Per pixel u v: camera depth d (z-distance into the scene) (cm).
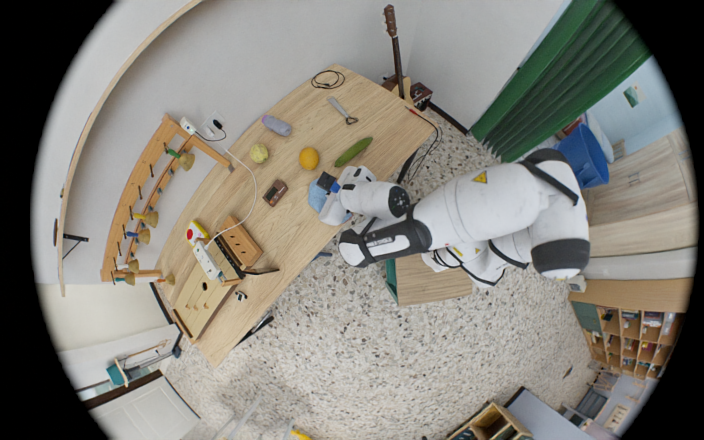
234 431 60.1
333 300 134.9
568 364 111.7
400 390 121.7
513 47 57.0
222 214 67.4
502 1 33.7
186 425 69.3
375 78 120.1
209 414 104.7
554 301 130.2
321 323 132.0
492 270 41.3
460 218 24.9
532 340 124.5
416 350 128.2
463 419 111.5
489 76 89.2
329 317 132.8
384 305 134.3
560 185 16.6
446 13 65.4
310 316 132.8
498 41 61.0
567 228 15.2
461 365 124.4
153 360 76.3
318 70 78.7
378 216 42.9
